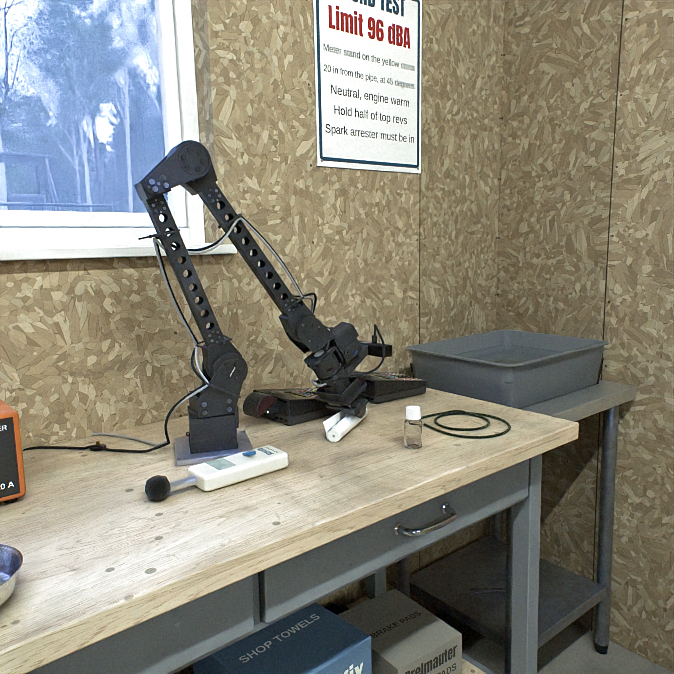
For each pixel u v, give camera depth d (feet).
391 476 3.545
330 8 5.317
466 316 6.982
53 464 3.851
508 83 6.865
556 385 5.630
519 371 5.182
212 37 4.671
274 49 5.021
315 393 4.874
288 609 3.161
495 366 5.204
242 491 3.374
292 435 4.310
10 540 2.891
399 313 6.281
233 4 4.753
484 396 5.368
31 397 4.127
